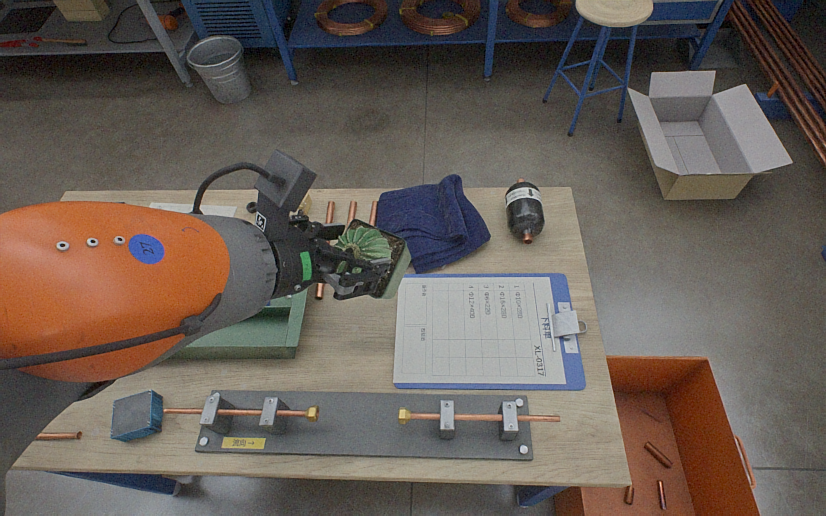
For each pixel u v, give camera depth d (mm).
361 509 1377
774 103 2148
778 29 2404
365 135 2307
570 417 736
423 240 894
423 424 733
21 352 261
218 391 780
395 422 737
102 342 283
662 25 2436
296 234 457
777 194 1969
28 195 2186
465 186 2082
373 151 2240
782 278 1742
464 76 2538
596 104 2353
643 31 2413
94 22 2744
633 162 2114
